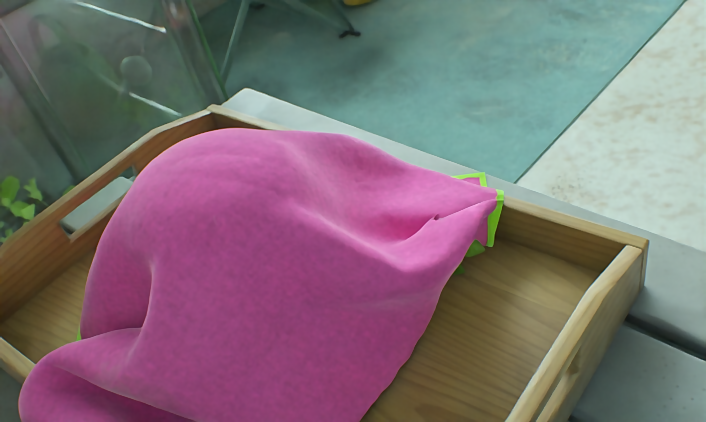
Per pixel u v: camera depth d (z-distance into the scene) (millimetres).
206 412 417
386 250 441
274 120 713
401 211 484
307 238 404
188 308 400
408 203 492
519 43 1729
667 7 1710
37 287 573
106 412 430
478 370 437
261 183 411
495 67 1673
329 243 405
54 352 442
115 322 465
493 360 440
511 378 428
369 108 1656
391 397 435
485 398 422
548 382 362
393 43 1859
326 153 483
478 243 465
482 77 1654
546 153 1413
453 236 427
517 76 1627
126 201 434
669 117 1417
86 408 432
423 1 1996
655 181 1294
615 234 450
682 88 1477
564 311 457
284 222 403
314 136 483
